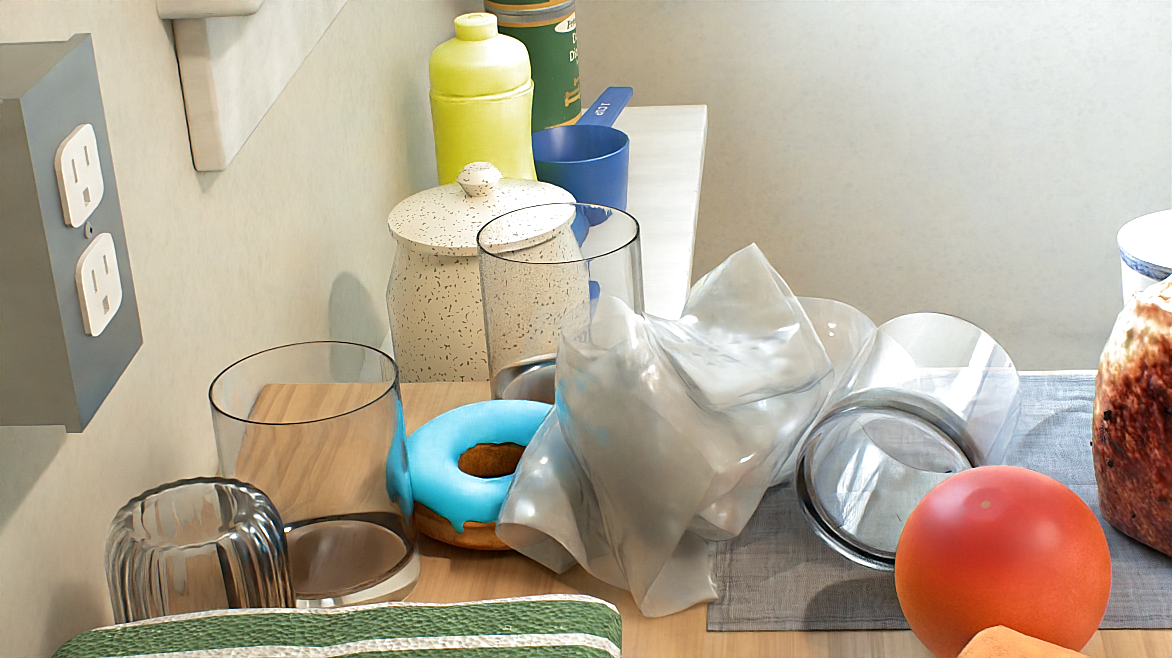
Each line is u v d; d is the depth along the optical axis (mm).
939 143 1835
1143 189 1835
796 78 1822
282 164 1107
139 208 868
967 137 1830
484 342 1125
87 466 799
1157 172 1827
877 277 1894
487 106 1388
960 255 1878
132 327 718
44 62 653
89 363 674
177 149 922
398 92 1429
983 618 726
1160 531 826
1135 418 817
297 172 1139
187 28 916
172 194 913
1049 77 1800
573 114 1699
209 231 969
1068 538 727
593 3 1810
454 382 1036
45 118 640
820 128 1839
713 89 1833
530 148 1430
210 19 923
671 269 1434
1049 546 724
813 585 835
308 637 637
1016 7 1776
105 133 694
